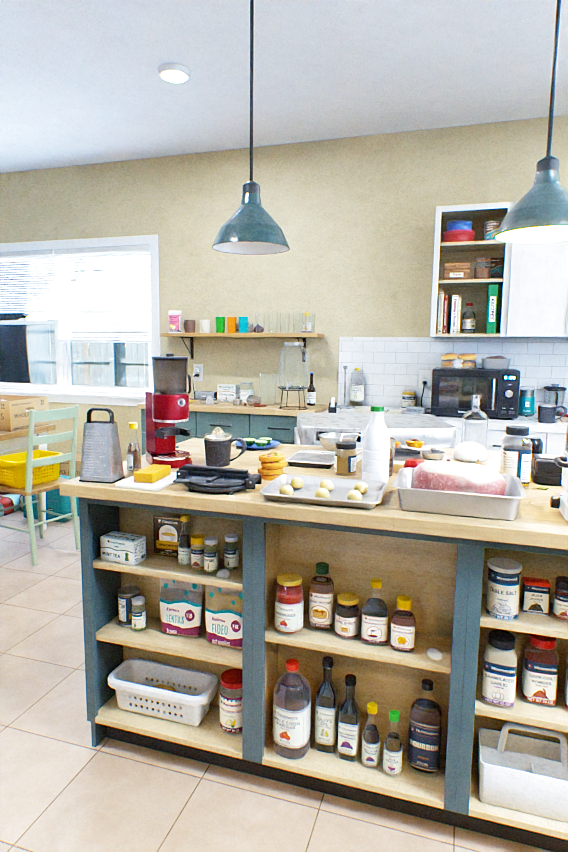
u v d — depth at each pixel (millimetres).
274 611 1756
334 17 2430
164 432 1906
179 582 1900
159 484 1664
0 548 3685
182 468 1697
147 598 1947
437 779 1593
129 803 1651
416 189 3729
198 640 1797
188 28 2526
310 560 1745
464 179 3633
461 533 1359
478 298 3685
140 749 1872
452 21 2451
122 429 4651
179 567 1759
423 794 1539
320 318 4031
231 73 2940
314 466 1952
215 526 1832
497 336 3399
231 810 1630
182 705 1767
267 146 3996
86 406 4731
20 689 2189
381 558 1675
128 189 4367
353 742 1646
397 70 2891
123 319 4540
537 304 3299
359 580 1704
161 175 4269
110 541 1788
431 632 1656
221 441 1933
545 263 3260
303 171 3940
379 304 3893
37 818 1596
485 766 1493
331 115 3464
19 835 1541
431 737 1584
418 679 1686
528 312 3319
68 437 3524
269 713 1759
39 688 2197
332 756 1678
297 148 3933
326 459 1994
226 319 4252
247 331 4070
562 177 3463
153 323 4427
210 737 1754
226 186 4124
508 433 1685
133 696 1844
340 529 1504
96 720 1842
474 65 2832
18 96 3241
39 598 2970
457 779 1490
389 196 3786
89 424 1713
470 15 2405
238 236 1778
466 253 3674
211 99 3255
